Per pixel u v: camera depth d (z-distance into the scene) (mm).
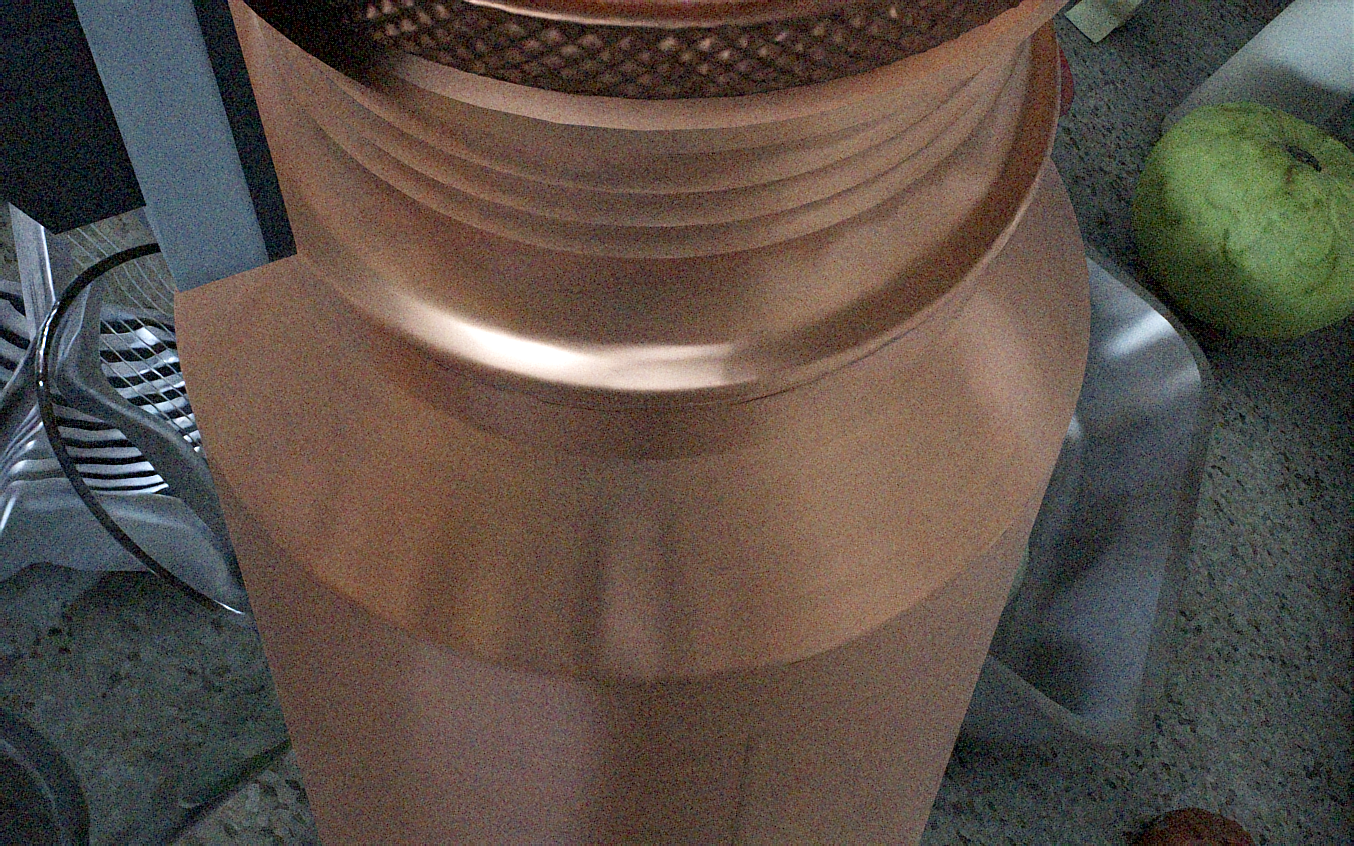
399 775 230
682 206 156
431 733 215
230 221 135
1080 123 1036
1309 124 986
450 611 193
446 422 184
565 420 178
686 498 185
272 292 193
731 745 210
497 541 188
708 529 187
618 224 157
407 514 190
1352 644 907
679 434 179
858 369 180
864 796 240
